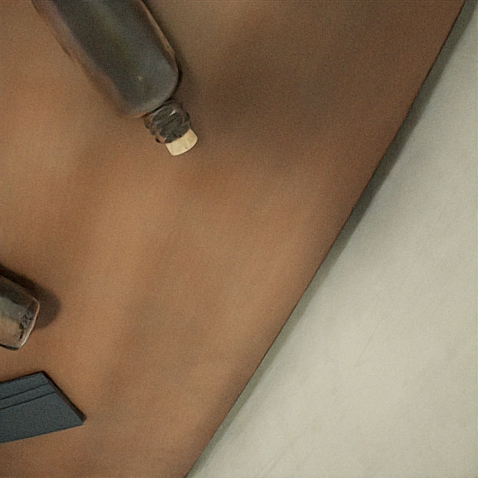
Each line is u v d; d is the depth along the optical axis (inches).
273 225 11.70
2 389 12.92
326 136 10.54
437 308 9.46
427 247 10.09
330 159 10.93
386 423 10.01
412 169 11.00
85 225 10.57
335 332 12.57
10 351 12.35
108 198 10.30
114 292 11.88
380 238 11.66
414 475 8.80
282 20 8.79
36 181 9.66
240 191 10.93
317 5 8.73
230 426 17.05
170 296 12.35
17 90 8.44
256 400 15.70
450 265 9.36
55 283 11.32
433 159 10.38
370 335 11.25
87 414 14.67
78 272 11.28
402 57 9.73
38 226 10.30
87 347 12.83
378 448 10.01
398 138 11.68
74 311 11.97
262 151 10.44
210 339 13.64
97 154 9.64
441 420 8.60
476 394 7.99
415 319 9.98
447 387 8.70
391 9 9.02
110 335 12.74
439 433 8.55
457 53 10.04
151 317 12.65
